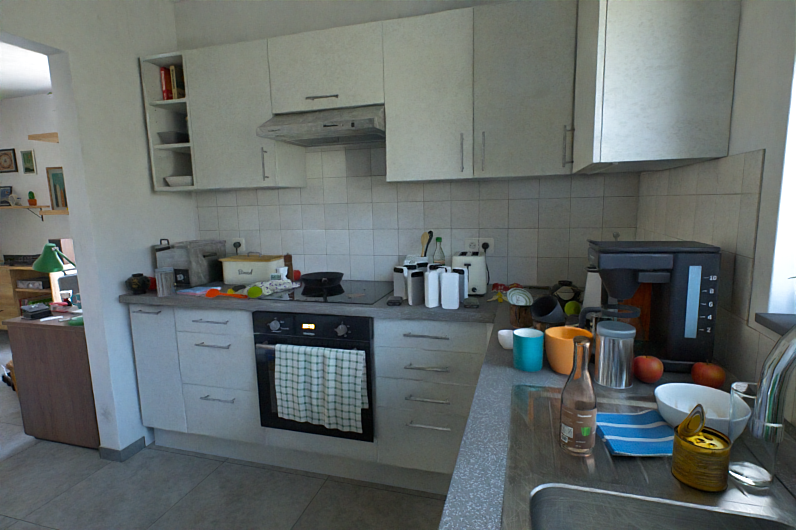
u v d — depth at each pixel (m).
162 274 2.208
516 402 0.961
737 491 0.668
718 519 0.624
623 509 0.660
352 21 2.330
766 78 0.972
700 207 1.314
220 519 1.898
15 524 1.900
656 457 0.760
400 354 1.909
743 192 1.053
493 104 1.877
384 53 1.978
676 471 0.696
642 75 1.178
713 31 1.118
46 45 1.944
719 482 0.660
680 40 1.141
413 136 1.997
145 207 2.463
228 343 2.170
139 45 2.405
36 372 2.485
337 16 2.349
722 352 1.148
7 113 4.772
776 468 0.715
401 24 1.937
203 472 2.238
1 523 1.908
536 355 1.127
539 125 1.837
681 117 1.167
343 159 2.456
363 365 1.886
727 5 1.102
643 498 0.652
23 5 1.852
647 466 0.735
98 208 2.193
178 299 2.169
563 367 1.107
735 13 1.100
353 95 2.050
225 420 2.251
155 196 2.528
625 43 1.178
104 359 2.272
